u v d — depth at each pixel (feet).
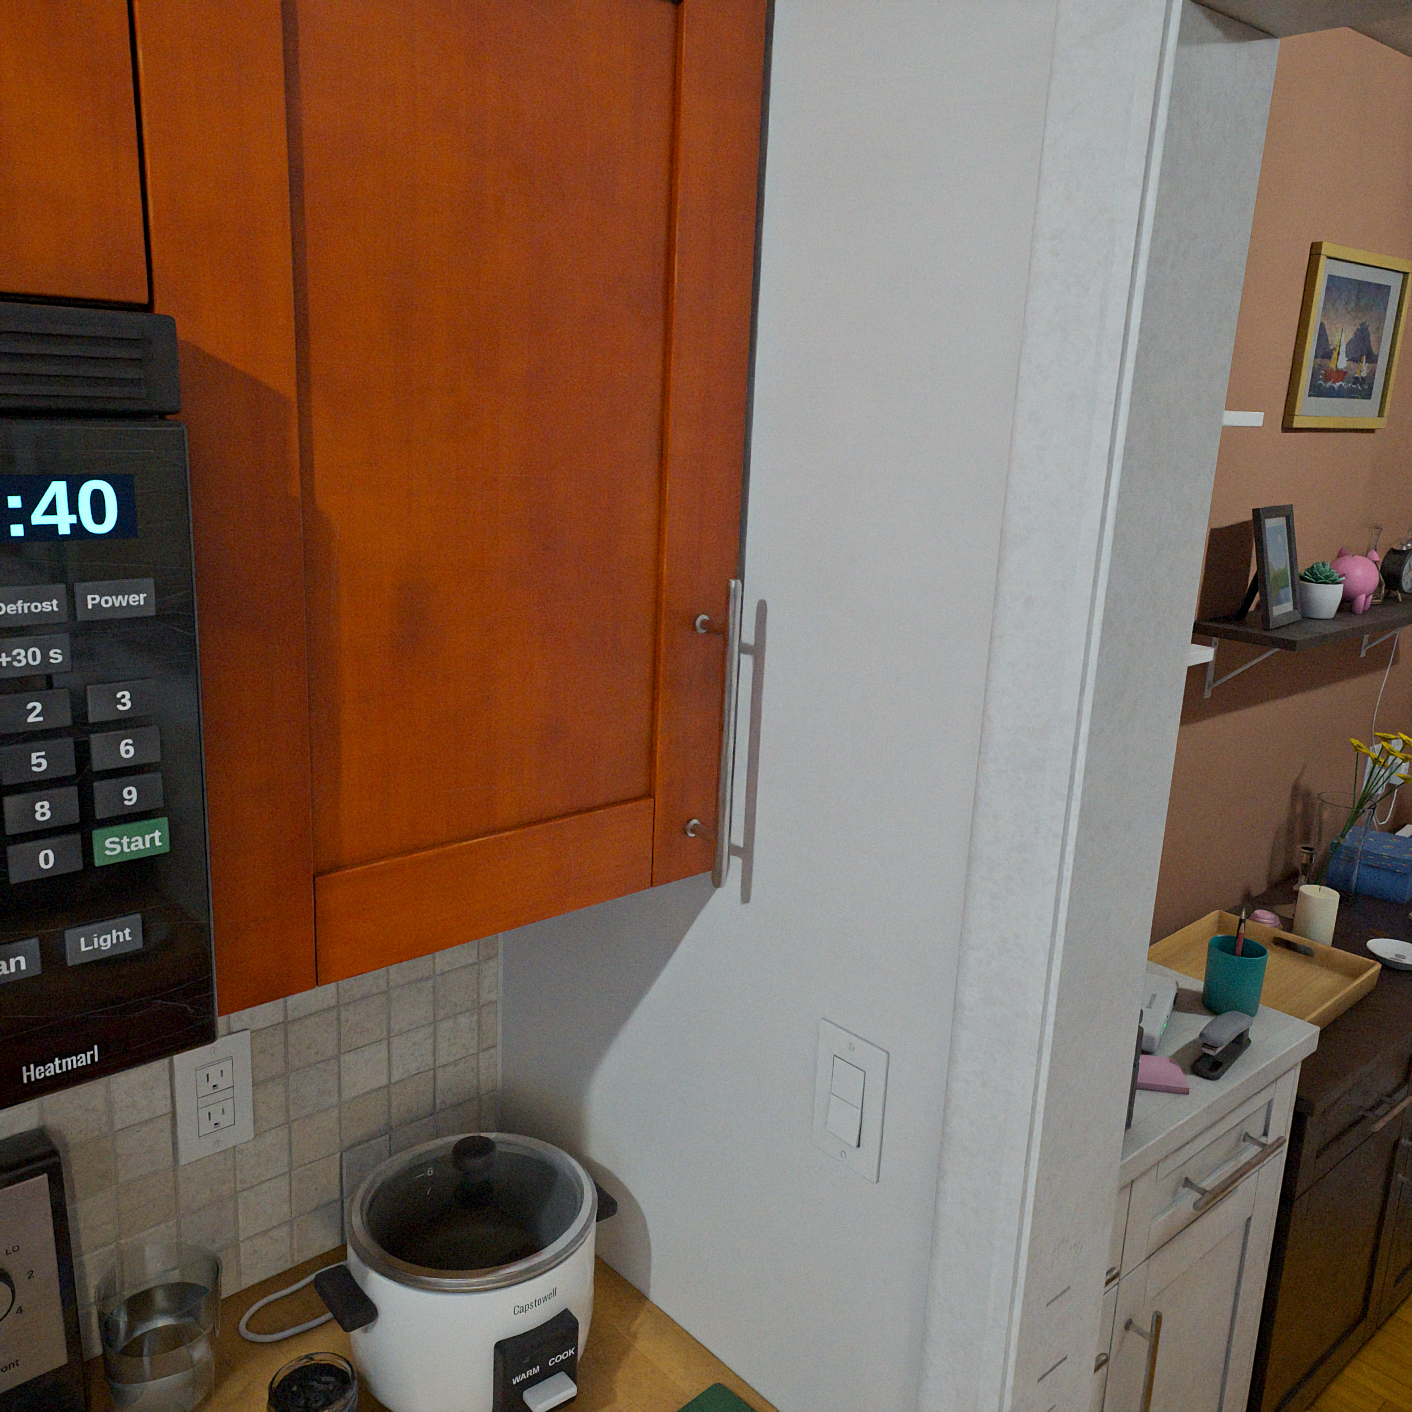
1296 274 7.523
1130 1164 5.109
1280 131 7.051
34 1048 2.244
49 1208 3.458
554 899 3.191
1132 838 2.951
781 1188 3.644
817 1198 3.538
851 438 3.093
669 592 3.232
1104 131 2.473
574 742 3.156
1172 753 2.995
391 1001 4.301
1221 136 2.571
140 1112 3.787
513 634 2.967
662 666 3.270
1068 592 2.662
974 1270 3.089
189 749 2.313
